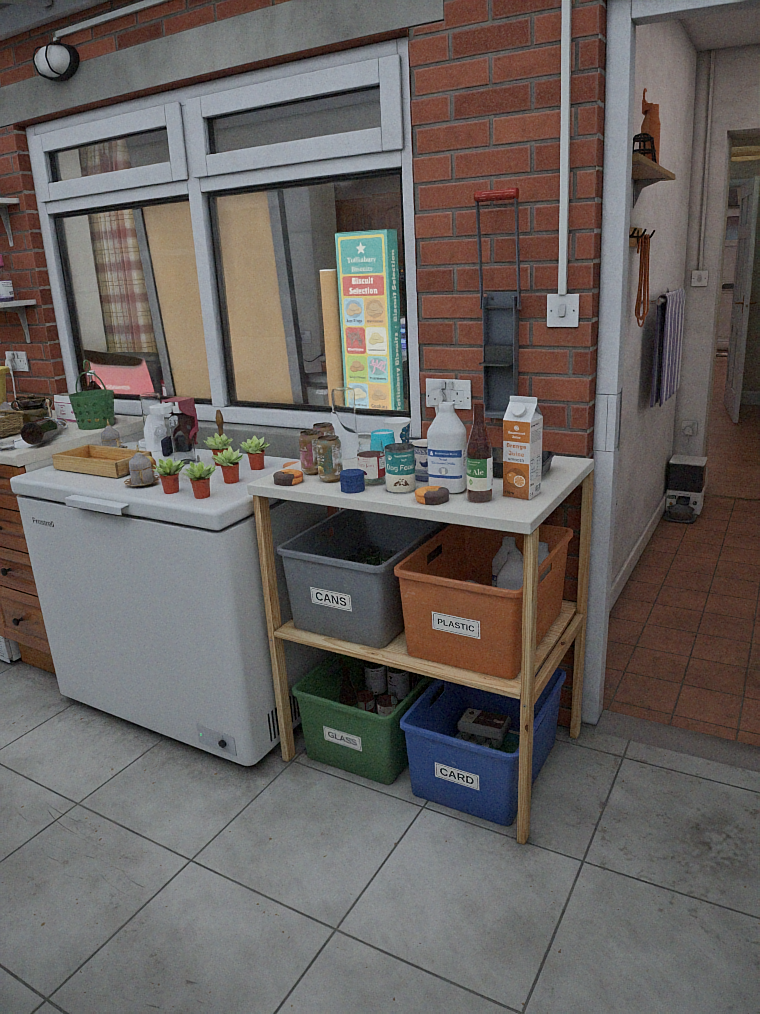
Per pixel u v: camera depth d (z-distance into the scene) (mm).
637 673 2570
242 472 2203
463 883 1728
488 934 1587
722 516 4037
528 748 1743
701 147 3717
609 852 1794
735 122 3605
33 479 2244
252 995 1469
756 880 1677
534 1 1709
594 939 1558
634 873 1726
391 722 2005
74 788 2113
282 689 2125
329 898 1704
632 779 2046
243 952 1569
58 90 2545
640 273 2667
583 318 1892
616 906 1638
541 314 1940
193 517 1901
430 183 1984
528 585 1604
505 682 1751
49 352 2997
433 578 1754
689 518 3981
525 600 1619
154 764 2210
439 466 1726
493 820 1913
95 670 2368
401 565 1838
